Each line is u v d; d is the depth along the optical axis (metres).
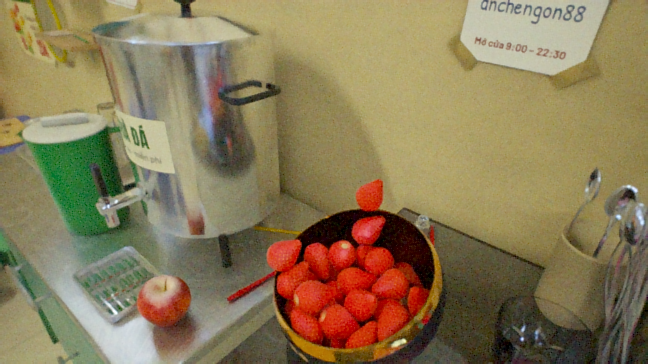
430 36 0.530
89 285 0.621
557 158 0.486
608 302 0.385
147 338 0.542
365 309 0.338
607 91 0.426
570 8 0.415
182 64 0.473
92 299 0.582
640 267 0.348
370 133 0.663
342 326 0.324
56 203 0.700
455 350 0.427
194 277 0.647
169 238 0.733
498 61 0.482
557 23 0.428
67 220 0.714
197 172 0.552
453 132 0.563
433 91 0.558
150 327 0.558
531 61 0.459
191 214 0.588
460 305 0.483
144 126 0.520
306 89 0.720
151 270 0.644
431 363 0.412
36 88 1.904
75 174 0.662
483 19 0.475
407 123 0.607
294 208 0.834
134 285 0.618
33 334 1.452
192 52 0.466
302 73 0.711
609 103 0.429
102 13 1.134
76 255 0.684
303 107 0.744
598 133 0.447
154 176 0.563
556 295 0.445
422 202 0.648
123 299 0.599
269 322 0.452
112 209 0.560
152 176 0.565
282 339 0.432
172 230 0.611
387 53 0.582
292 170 0.842
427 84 0.560
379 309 0.351
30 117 2.222
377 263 0.371
